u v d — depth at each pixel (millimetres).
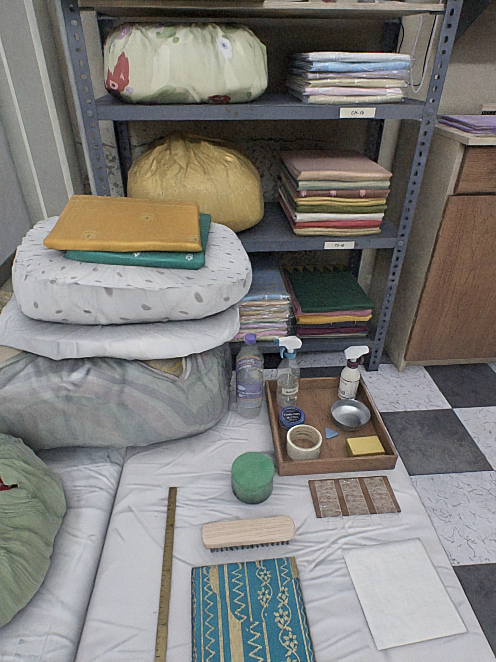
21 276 872
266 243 1256
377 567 881
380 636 776
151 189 1178
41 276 848
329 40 1318
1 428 1025
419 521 973
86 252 879
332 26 1299
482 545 1017
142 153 1320
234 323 995
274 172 1528
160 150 1189
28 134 1276
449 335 1458
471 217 1222
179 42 969
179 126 1421
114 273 873
